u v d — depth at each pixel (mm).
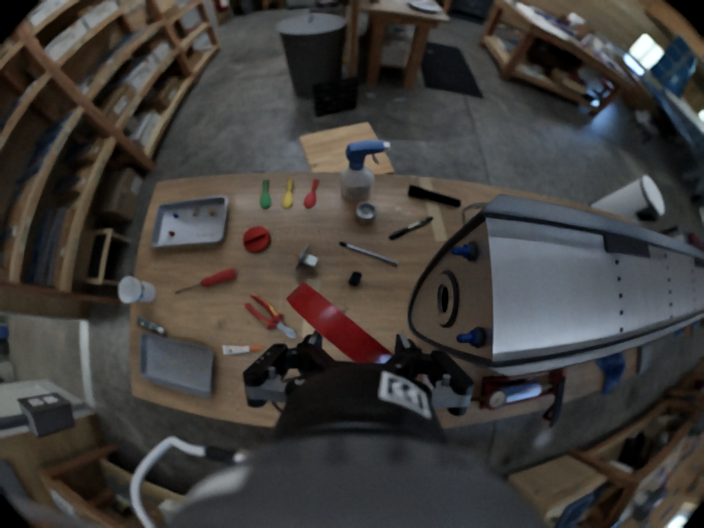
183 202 628
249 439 1270
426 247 652
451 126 1773
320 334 221
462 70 1967
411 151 1697
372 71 1677
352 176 560
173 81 1521
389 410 76
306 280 624
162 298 598
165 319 587
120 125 1104
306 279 625
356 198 664
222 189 668
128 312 1388
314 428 67
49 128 632
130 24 787
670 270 254
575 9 1364
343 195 656
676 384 1341
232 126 1709
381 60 1631
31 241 771
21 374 1084
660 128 2293
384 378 98
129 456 1130
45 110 534
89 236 1210
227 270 594
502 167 1714
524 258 240
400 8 1024
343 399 81
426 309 449
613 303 234
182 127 1711
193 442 1232
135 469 1104
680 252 262
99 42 659
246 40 2038
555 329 226
